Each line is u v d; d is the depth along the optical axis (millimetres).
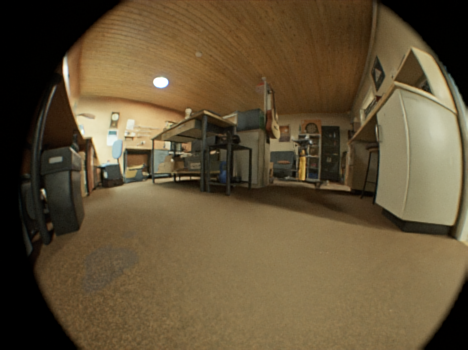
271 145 4800
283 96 3087
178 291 204
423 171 268
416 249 221
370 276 211
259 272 287
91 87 874
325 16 465
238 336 129
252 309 185
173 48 1118
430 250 168
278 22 787
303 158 2122
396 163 423
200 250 364
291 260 330
